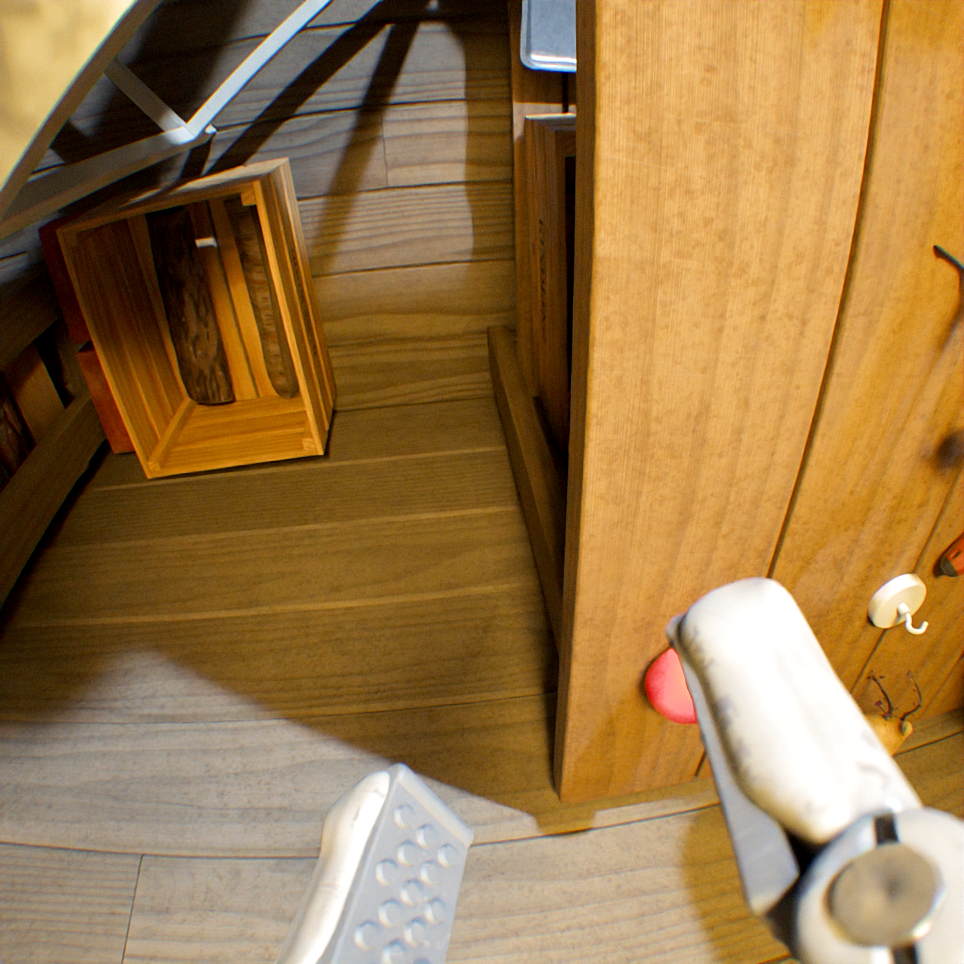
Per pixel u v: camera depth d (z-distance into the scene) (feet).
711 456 1.082
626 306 0.901
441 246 3.537
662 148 0.770
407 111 3.070
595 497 1.104
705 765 1.773
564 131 2.163
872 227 0.856
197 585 2.816
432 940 0.201
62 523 3.223
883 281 0.913
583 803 1.941
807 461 1.123
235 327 3.615
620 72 0.707
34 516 2.736
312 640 2.545
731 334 0.946
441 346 3.906
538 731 2.176
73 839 1.764
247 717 2.250
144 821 1.856
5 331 2.538
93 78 1.083
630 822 1.882
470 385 4.090
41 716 2.181
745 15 0.667
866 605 1.412
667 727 1.600
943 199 0.832
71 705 2.234
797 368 0.995
